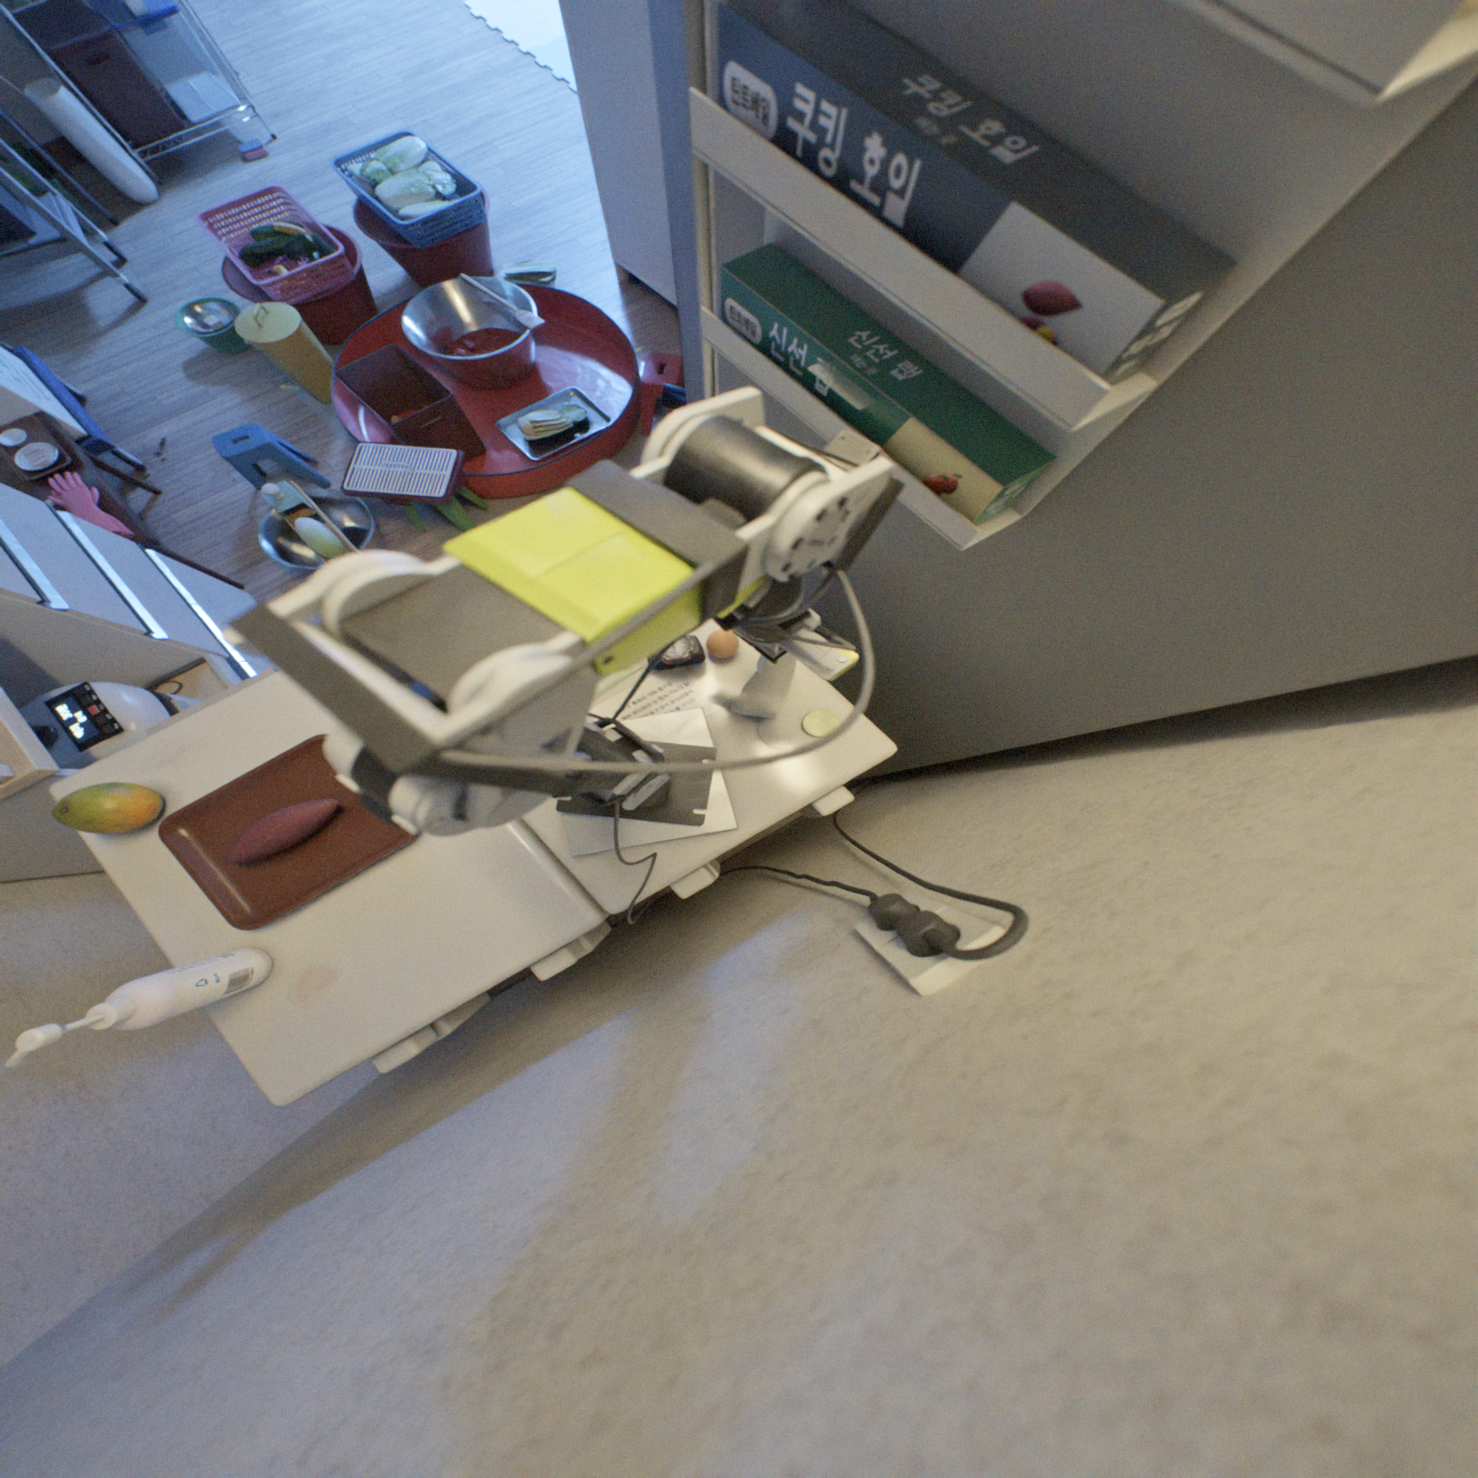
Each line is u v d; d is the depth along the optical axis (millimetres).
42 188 1682
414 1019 489
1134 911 226
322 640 122
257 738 547
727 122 236
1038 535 336
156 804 515
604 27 1191
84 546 1079
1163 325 195
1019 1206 134
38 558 939
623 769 124
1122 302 186
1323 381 191
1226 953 176
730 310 335
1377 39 113
